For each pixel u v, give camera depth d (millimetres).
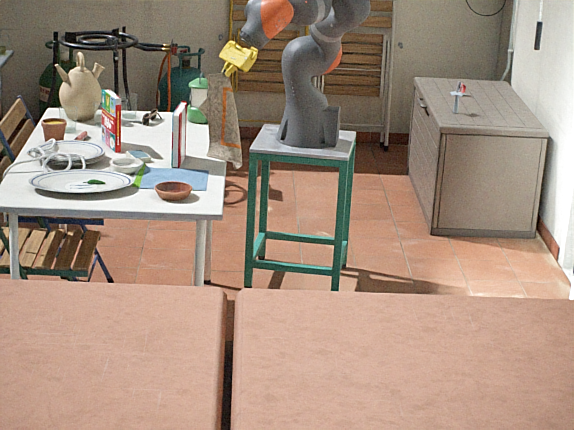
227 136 4338
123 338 544
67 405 484
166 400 492
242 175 6540
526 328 574
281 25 4259
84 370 513
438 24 6994
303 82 4839
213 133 4364
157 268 5263
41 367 514
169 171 4193
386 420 485
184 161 4319
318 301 593
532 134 5627
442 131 5616
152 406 487
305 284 5173
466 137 5634
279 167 6705
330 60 4819
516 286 5258
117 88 6066
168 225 5768
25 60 7029
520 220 5786
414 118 6501
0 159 6568
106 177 4059
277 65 6979
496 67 7086
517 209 5766
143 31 6982
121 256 5372
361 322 572
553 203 5684
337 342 551
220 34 6993
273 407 491
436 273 5357
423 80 6447
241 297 596
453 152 5659
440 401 502
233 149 4340
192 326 560
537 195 5742
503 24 6926
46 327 551
